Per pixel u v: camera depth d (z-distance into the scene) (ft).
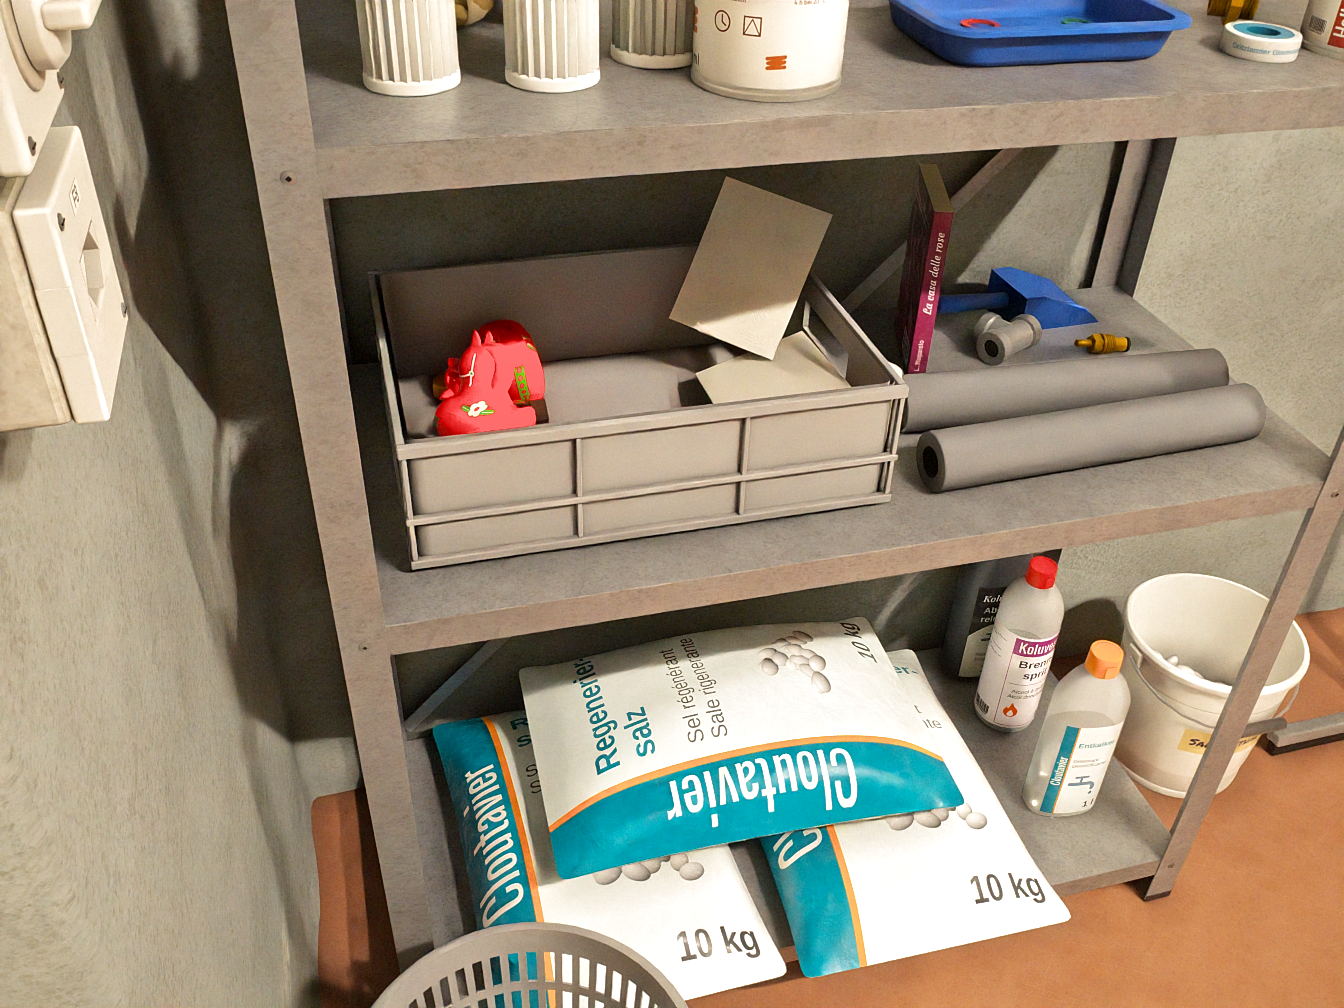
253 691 3.833
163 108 3.358
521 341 3.542
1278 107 2.729
